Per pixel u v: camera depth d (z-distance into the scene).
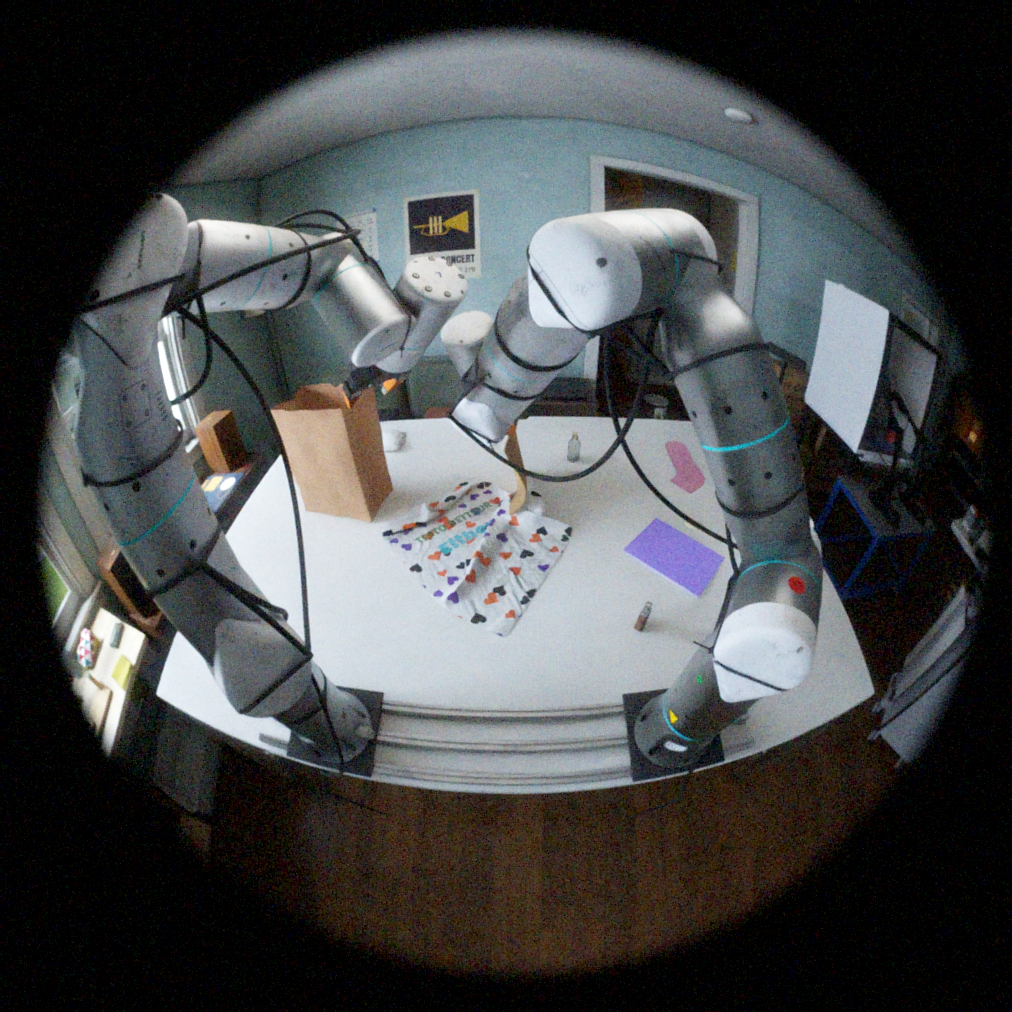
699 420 0.330
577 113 1.238
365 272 0.424
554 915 0.696
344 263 0.410
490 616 0.837
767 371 0.277
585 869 0.871
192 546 0.217
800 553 0.345
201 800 0.748
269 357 2.311
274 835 0.827
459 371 0.719
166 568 0.195
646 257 0.241
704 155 1.384
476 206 1.805
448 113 1.219
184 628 0.227
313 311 2.193
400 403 2.313
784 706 0.600
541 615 0.840
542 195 1.752
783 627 0.285
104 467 0.130
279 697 0.316
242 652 0.266
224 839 0.689
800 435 2.032
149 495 0.171
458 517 1.086
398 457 1.330
